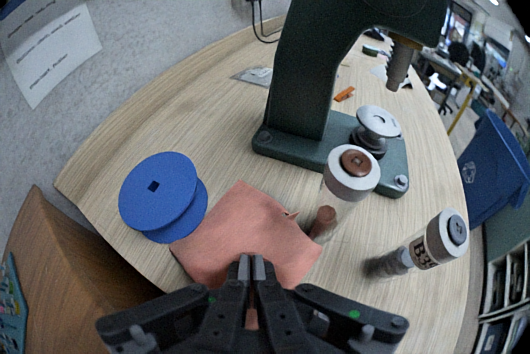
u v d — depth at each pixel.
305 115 0.213
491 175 0.515
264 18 0.607
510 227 0.424
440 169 0.220
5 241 0.089
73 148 0.216
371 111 0.201
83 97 0.203
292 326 0.053
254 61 0.450
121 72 0.251
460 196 0.188
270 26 0.640
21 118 0.106
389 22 0.091
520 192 0.280
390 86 0.151
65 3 0.078
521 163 0.342
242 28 0.518
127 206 0.174
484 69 1.665
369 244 0.176
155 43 0.285
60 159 0.196
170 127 0.309
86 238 0.214
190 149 0.272
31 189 0.141
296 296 0.081
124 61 0.246
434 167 0.223
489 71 1.142
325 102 0.187
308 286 0.084
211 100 0.345
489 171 0.529
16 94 0.083
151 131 0.309
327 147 0.230
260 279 0.096
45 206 0.137
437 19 0.061
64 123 0.186
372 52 0.479
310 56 0.153
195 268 0.145
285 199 0.216
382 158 0.215
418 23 0.076
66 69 0.150
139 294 0.175
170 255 0.185
